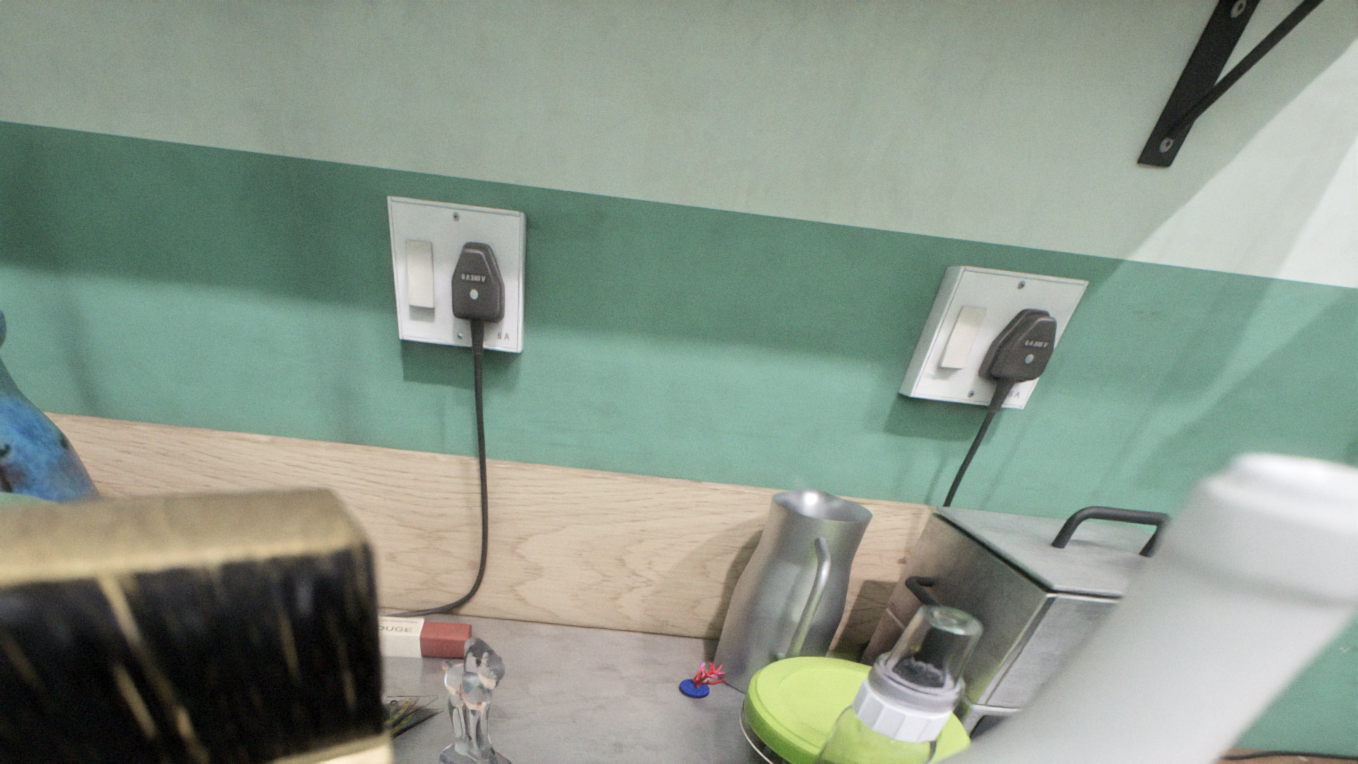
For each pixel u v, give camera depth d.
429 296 0.452
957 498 0.566
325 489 0.152
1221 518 0.105
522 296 0.459
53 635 0.111
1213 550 0.107
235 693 0.136
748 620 0.532
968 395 0.489
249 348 0.503
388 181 0.433
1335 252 0.443
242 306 0.484
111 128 0.419
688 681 0.570
